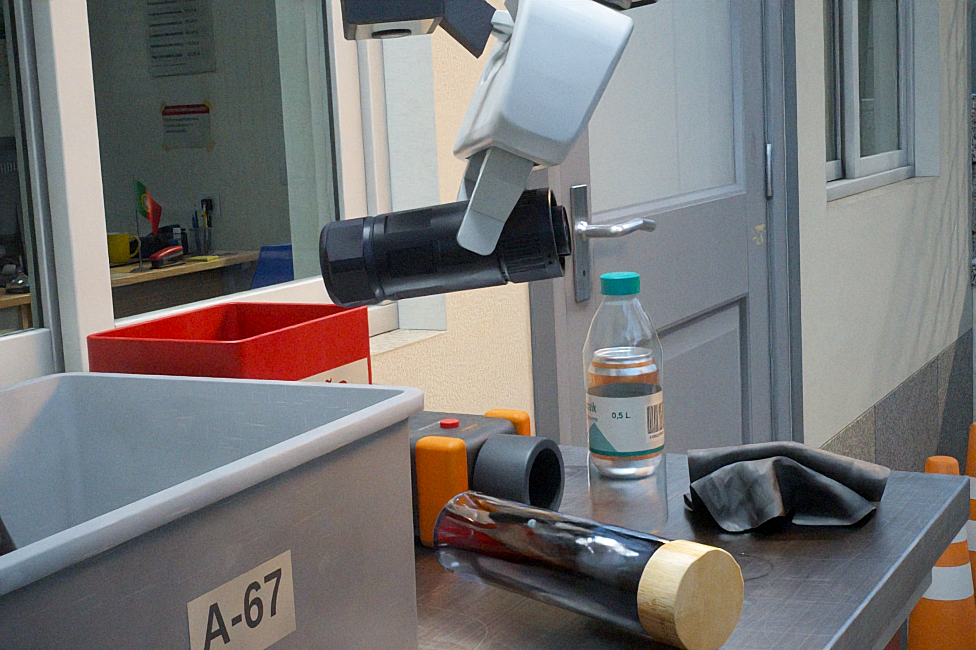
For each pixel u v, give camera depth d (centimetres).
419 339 155.8
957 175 390.4
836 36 327.4
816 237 280.2
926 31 368.1
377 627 88.1
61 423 103.2
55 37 119.5
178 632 70.9
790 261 264.7
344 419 83.7
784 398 265.5
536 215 69.9
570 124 62.5
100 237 124.5
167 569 70.0
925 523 118.9
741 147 247.9
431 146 158.2
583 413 195.2
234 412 97.4
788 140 261.7
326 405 94.1
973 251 603.6
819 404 284.6
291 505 79.4
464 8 70.4
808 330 277.2
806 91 272.4
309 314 119.2
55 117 120.4
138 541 68.0
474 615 103.0
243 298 141.4
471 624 101.3
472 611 103.8
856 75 328.7
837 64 328.2
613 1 71.8
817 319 282.1
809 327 277.7
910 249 346.4
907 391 347.3
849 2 324.9
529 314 177.6
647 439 116.5
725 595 94.3
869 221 313.6
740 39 245.6
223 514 73.9
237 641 75.2
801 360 271.6
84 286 123.0
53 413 102.5
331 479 83.0
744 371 253.2
